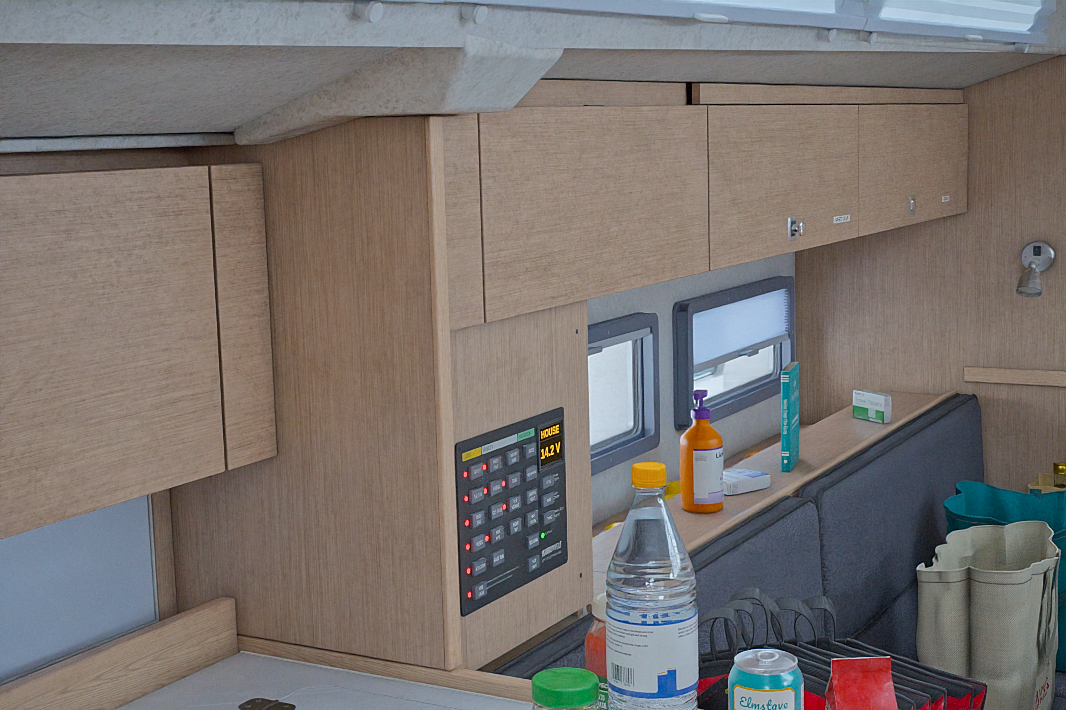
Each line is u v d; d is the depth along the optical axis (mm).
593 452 2951
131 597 1888
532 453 1932
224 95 1556
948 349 3697
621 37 1788
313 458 1813
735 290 3447
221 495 1891
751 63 2300
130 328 1618
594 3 1658
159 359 1657
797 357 3886
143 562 1903
